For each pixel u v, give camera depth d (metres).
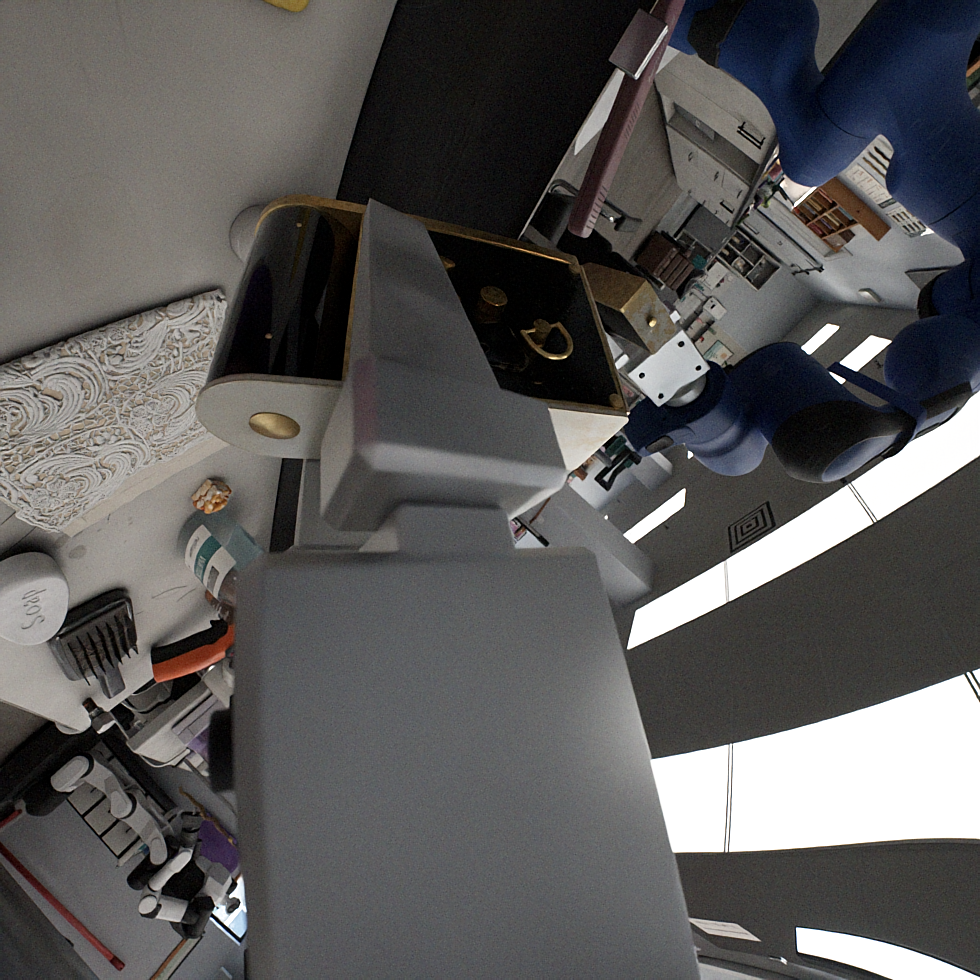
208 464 0.319
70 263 0.140
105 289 0.161
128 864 1.895
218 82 0.136
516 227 0.196
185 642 0.463
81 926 1.614
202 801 2.342
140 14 0.102
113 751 1.977
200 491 0.329
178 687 0.754
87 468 0.207
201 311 0.208
